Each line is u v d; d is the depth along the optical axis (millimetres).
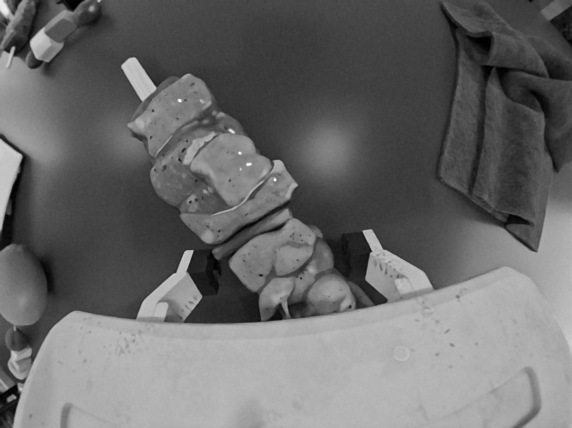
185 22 124
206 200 91
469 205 133
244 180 86
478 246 134
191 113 89
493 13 104
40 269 108
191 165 87
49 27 82
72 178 122
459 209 133
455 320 50
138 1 121
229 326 60
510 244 136
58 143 121
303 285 94
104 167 124
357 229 130
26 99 116
